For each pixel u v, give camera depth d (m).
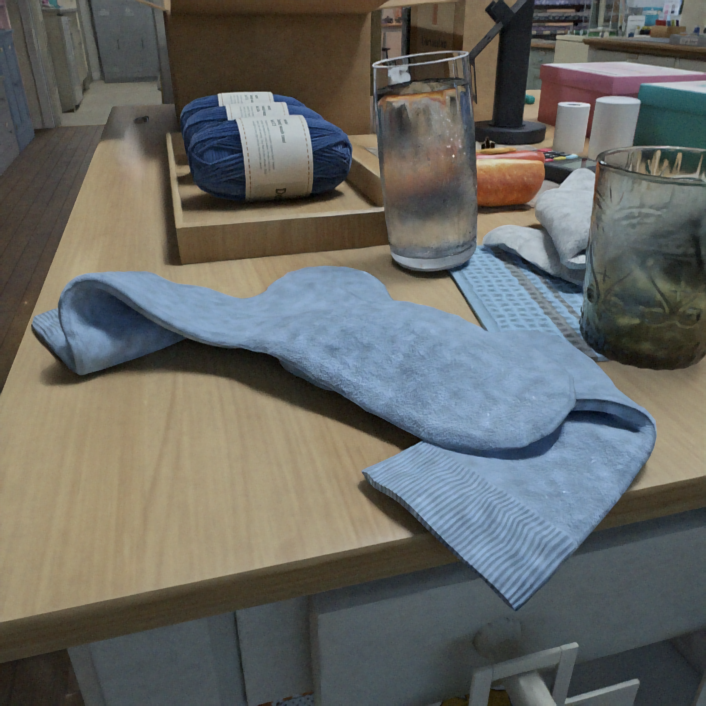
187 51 0.846
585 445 0.267
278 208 0.601
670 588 0.313
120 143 0.904
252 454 0.280
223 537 0.237
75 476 0.268
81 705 0.999
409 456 0.266
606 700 0.297
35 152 4.714
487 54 1.027
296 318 0.338
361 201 0.622
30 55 5.337
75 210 0.612
